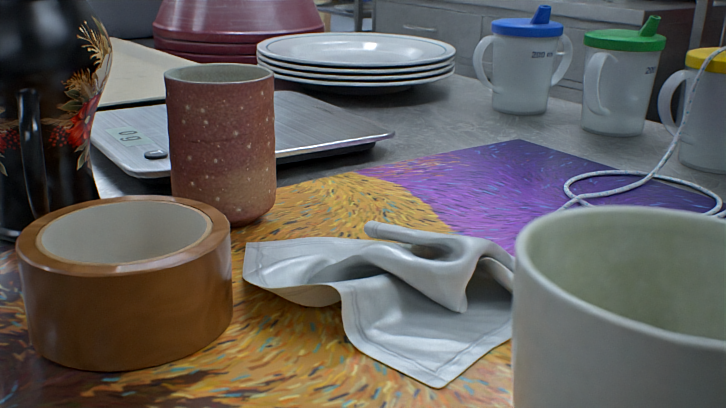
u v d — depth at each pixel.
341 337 0.357
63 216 0.367
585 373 0.163
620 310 0.226
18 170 0.444
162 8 1.092
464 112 0.804
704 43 1.925
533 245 0.200
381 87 0.866
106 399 0.306
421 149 0.666
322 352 0.344
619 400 0.159
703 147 0.691
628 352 0.154
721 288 0.213
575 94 2.141
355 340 0.347
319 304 0.373
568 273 0.218
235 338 0.354
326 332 0.361
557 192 0.560
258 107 0.453
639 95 1.997
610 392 0.160
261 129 0.459
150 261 0.320
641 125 0.765
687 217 0.214
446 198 0.544
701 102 2.195
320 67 0.828
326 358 0.339
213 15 1.032
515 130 0.736
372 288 0.360
